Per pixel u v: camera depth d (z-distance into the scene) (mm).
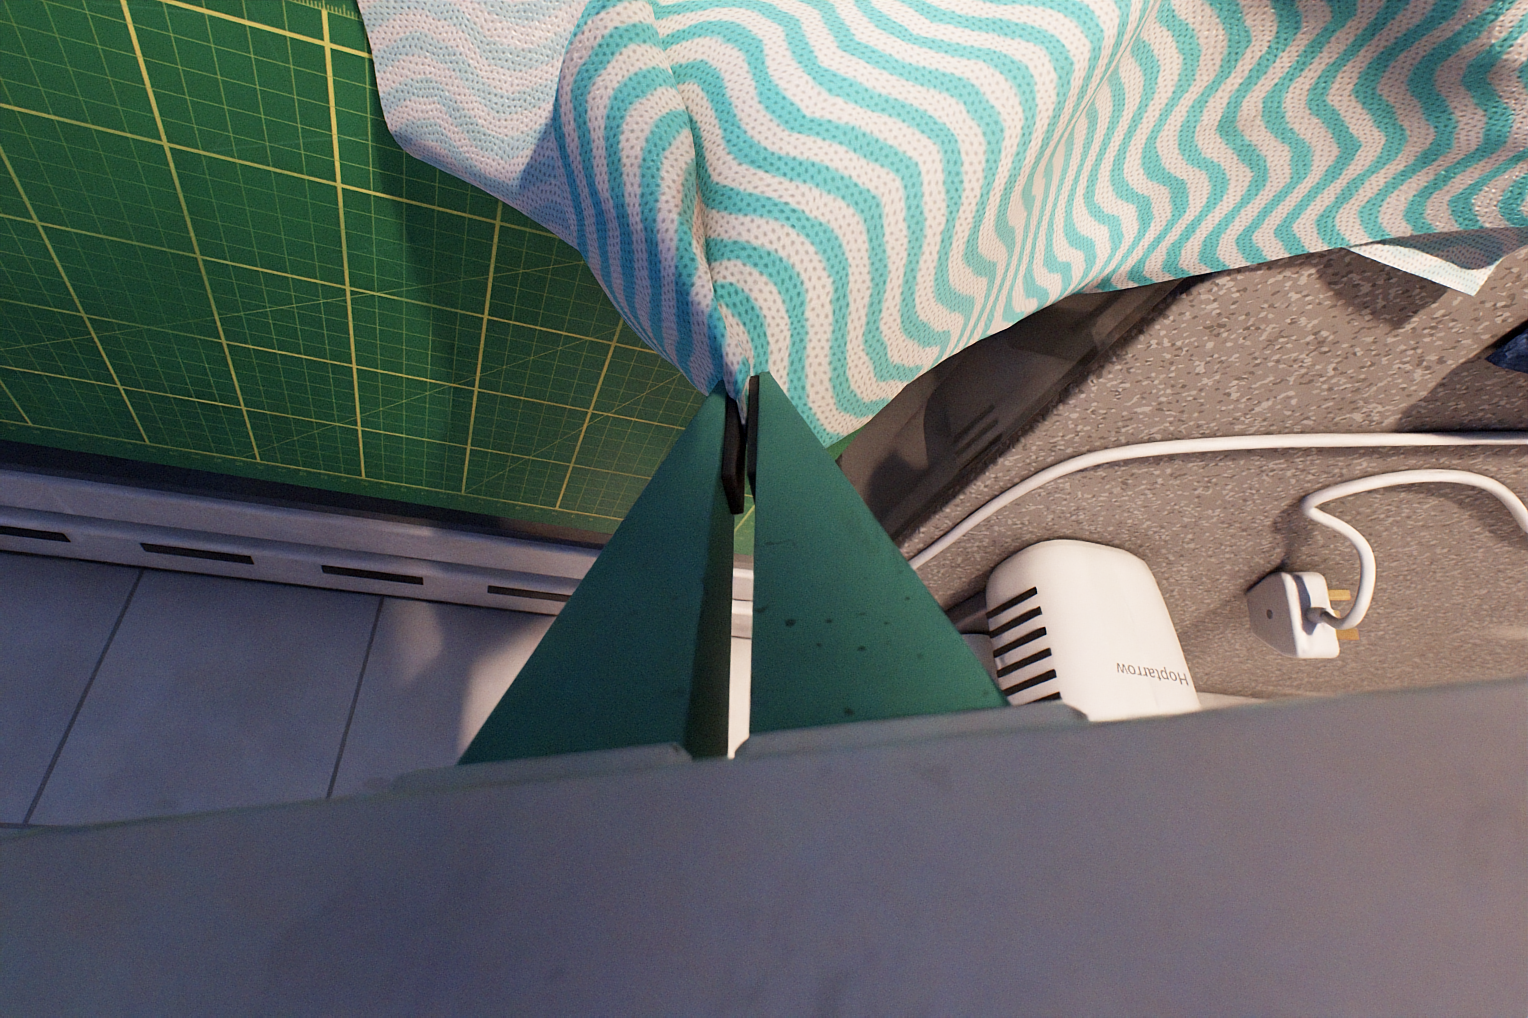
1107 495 405
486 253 275
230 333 315
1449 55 198
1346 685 653
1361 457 369
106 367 336
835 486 104
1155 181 238
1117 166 228
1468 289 267
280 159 245
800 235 147
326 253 277
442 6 199
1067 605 415
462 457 389
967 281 179
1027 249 212
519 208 208
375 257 278
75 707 467
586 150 158
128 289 295
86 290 297
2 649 473
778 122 152
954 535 436
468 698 525
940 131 154
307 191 255
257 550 472
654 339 178
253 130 236
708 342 140
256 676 500
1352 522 421
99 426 375
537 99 196
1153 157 231
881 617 80
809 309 149
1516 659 590
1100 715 382
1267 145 231
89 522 456
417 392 345
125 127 237
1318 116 222
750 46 161
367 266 282
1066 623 410
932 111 154
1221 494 401
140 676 484
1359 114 220
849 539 93
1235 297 285
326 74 220
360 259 279
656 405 348
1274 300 285
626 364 324
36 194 259
